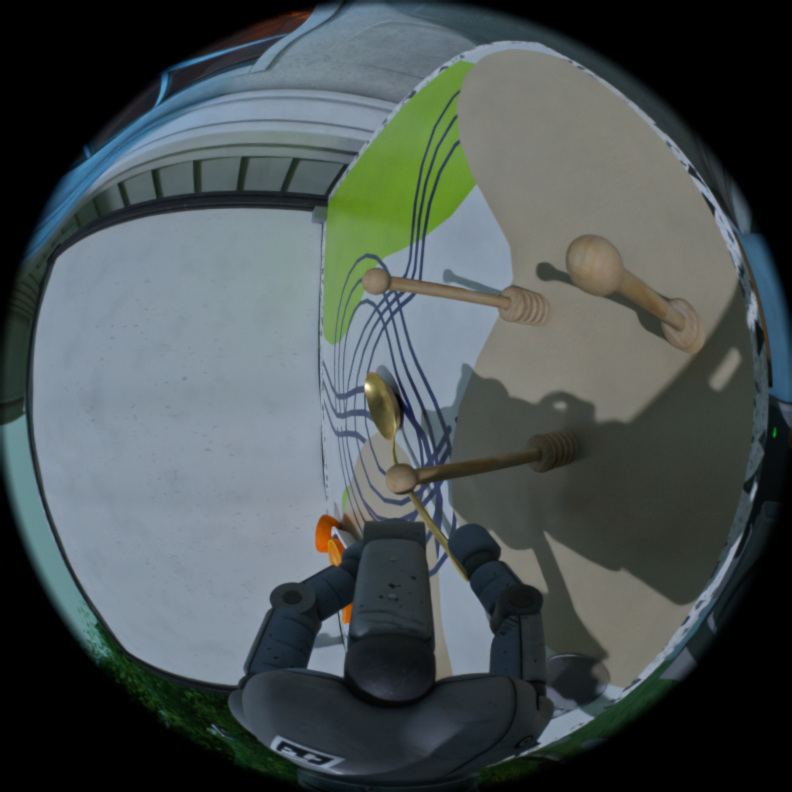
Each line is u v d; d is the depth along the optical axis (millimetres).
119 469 468
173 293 510
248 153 480
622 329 138
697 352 98
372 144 400
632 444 135
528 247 188
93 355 432
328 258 588
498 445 227
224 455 576
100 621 278
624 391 139
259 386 607
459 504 268
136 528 475
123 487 470
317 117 432
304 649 98
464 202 239
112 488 455
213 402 562
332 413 579
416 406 325
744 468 63
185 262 514
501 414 223
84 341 413
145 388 501
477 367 244
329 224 587
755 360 56
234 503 579
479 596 137
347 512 537
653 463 123
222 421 567
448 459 281
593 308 153
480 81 180
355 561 151
